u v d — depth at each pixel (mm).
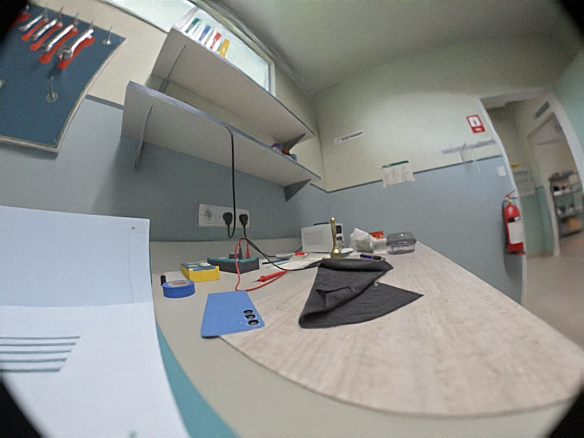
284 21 952
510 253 577
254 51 1081
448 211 1019
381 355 78
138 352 65
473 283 125
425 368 53
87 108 212
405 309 131
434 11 572
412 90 1205
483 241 802
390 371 61
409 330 95
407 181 1254
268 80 1203
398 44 1078
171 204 475
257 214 828
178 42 314
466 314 82
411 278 218
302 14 886
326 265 379
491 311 66
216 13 661
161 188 449
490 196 785
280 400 54
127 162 350
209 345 103
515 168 1302
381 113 1418
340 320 137
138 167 380
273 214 933
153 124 341
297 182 1013
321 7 811
